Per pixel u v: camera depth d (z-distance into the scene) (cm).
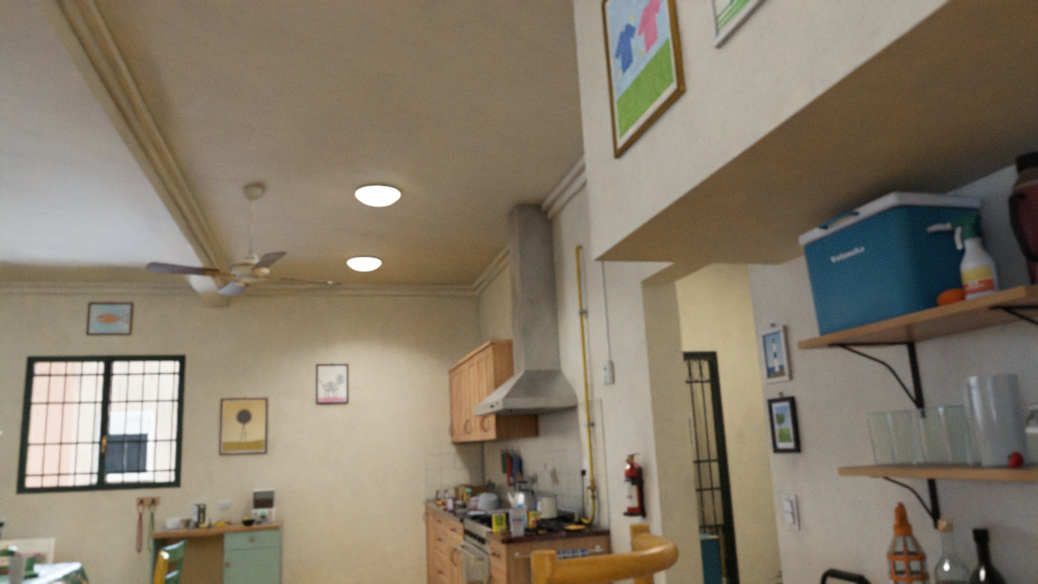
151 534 601.8
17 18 236.2
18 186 435.9
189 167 423.1
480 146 416.0
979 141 152.1
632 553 225.6
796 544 246.1
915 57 116.0
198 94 338.8
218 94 340.0
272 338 710.7
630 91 207.3
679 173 179.9
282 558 669.9
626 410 389.2
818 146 151.4
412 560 699.0
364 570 686.0
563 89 353.4
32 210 478.4
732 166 160.7
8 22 238.0
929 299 163.3
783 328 253.2
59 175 423.2
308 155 415.8
